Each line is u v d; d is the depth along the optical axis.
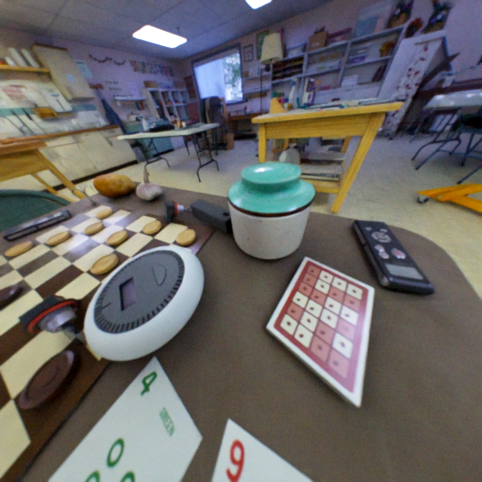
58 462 0.082
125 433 0.087
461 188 1.213
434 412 0.081
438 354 0.098
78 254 0.217
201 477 0.074
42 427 0.091
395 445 0.075
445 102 1.592
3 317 0.152
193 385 0.099
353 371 0.088
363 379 0.093
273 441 0.080
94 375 0.108
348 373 0.087
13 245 0.260
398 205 1.297
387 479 0.068
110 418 0.092
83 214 0.320
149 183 0.328
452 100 1.545
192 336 0.122
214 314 0.133
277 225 0.128
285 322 0.111
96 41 2.931
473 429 0.076
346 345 0.097
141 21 2.552
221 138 3.689
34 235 0.278
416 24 2.374
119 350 0.097
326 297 0.122
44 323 0.117
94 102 3.262
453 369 0.092
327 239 0.187
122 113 3.745
